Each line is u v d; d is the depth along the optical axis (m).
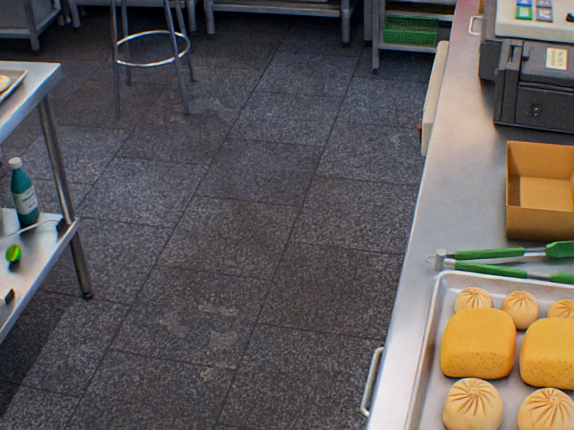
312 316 2.625
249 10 4.096
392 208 3.049
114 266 2.857
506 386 1.175
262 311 2.653
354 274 2.773
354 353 2.491
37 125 3.647
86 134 3.561
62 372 2.471
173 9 4.585
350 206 3.069
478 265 1.354
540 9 1.842
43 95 2.228
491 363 1.163
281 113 3.618
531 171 1.577
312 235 2.946
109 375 2.457
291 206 3.085
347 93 3.733
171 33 3.451
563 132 1.701
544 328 1.175
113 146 3.471
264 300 2.693
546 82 1.650
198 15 4.498
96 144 3.491
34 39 4.168
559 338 1.153
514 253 1.384
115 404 2.366
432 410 1.149
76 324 2.636
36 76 2.244
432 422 1.132
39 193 3.226
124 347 2.548
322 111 3.616
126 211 3.106
